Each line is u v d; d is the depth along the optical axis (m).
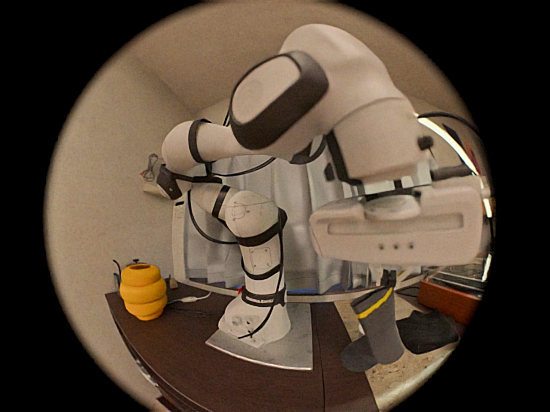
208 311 0.343
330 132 0.082
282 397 0.071
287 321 0.265
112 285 0.248
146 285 0.234
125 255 0.362
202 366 0.124
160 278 0.308
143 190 0.478
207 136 0.195
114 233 0.318
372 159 0.059
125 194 0.383
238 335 0.228
